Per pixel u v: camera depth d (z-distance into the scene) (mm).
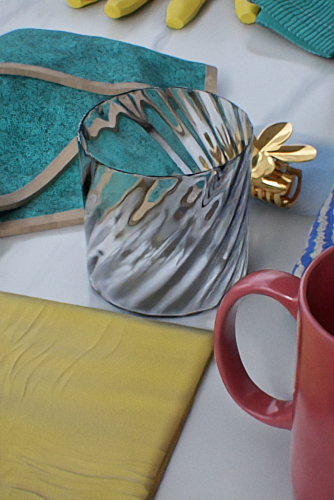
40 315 632
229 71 833
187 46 861
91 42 796
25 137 728
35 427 572
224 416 580
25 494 540
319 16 860
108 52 791
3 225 691
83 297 649
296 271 624
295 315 515
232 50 856
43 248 682
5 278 662
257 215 704
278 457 559
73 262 672
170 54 852
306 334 484
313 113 790
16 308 636
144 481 544
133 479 545
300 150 701
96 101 749
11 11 905
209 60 845
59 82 751
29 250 681
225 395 591
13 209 704
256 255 675
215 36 872
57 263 672
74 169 722
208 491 544
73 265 670
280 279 519
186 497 541
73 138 727
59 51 780
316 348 479
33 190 709
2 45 780
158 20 891
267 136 713
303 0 870
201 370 599
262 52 853
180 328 624
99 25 886
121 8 881
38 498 538
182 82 799
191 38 870
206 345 613
